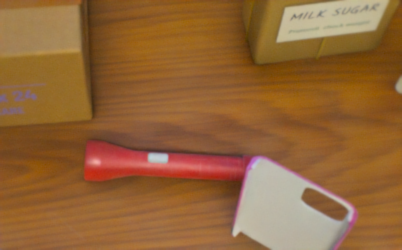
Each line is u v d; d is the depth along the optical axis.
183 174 0.594
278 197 0.498
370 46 0.670
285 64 0.669
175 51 0.669
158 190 0.605
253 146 0.628
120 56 0.664
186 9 0.692
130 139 0.626
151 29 0.679
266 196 0.507
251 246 0.587
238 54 0.671
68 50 0.535
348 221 0.447
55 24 0.544
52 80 0.567
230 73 0.661
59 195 0.599
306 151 0.629
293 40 0.637
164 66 0.661
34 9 0.550
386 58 0.677
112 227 0.588
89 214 0.593
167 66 0.661
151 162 0.588
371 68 0.671
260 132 0.635
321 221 0.491
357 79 0.665
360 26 0.633
